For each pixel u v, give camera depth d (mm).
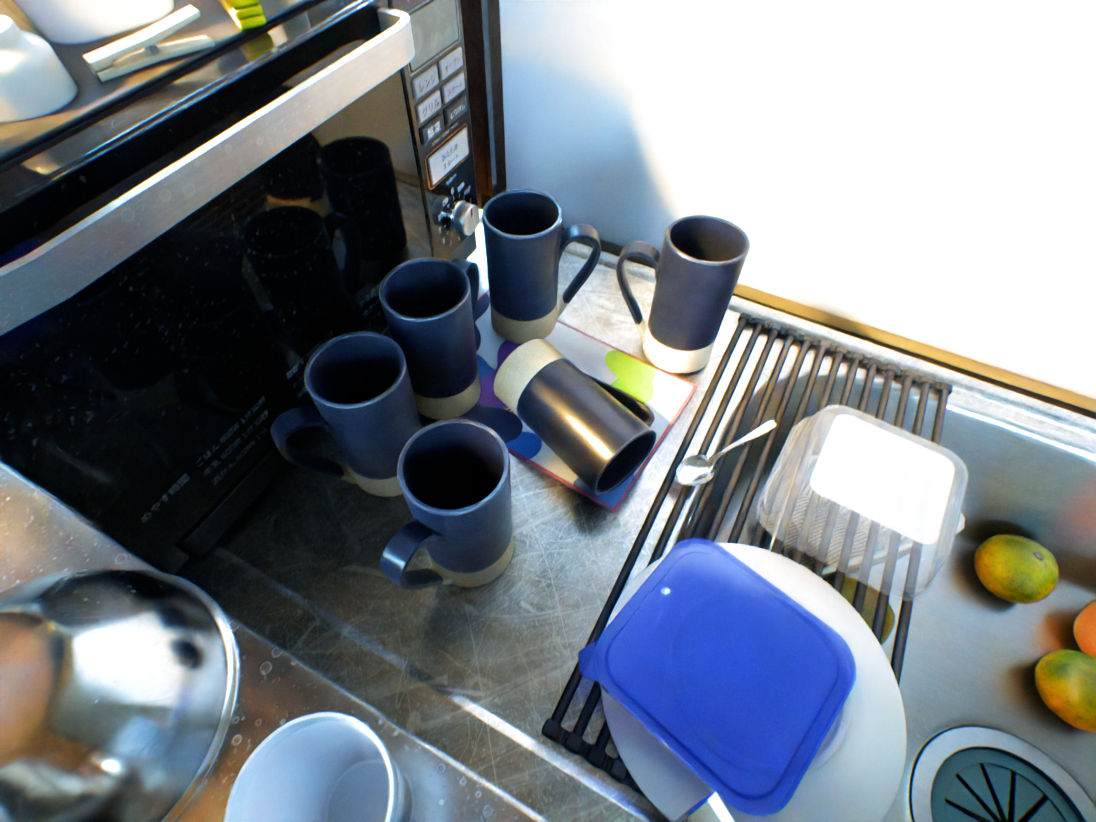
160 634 328
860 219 684
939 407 620
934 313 727
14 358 319
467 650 483
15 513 427
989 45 520
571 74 717
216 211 393
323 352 476
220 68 373
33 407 339
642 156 754
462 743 441
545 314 648
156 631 327
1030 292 657
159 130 339
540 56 719
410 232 600
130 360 381
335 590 512
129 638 315
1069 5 479
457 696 462
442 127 576
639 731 431
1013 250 633
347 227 514
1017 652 661
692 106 678
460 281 532
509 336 669
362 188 511
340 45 429
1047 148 555
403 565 395
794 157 667
